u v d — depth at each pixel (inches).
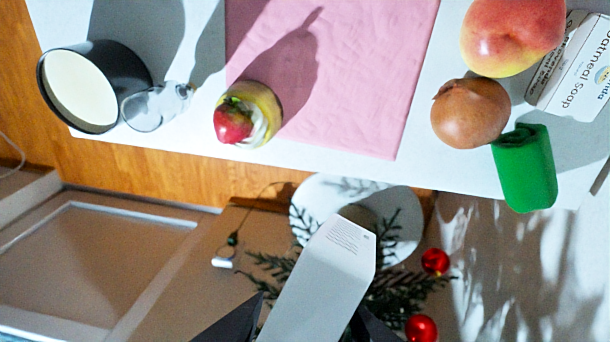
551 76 11.70
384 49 13.42
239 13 13.63
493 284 25.25
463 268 32.42
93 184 61.14
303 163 16.84
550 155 12.88
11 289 43.49
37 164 60.98
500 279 24.22
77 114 14.88
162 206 59.81
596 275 14.85
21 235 51.12
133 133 17.66
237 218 52.60
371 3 12.64
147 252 51.26
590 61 11.25
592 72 11.41
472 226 31.73
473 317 28.07
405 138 15.24
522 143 12.58
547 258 18.81
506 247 24.06
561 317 16.80
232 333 5.52
